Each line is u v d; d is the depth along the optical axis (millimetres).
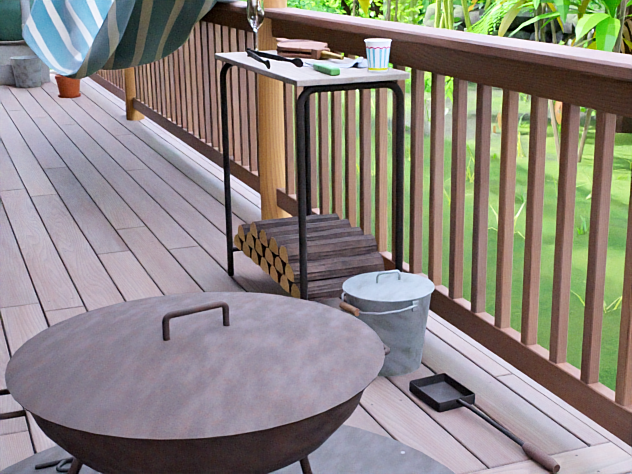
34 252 4192
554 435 2554
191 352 1887
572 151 2408
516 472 2378
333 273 3217
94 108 8011
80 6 6342
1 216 4774
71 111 7880
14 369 1913
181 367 1837
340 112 3766
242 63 3339
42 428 1819
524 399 2769
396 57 3202
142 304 2219
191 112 5886
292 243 3318
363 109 3504
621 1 5726
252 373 1823
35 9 6569
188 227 4527
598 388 2411
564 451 2477
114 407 1724
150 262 4029
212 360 1860
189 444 1668
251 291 3667
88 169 5771
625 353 2282
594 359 2422
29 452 2515
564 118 2397
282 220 3537
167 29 5185
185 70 5811
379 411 2703
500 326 2795
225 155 3716
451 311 3050
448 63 2890
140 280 3811
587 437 2540
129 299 3606
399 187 3101
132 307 2199
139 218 4721
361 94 3497
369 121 3523
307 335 2001
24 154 6234
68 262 4048
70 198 5099
